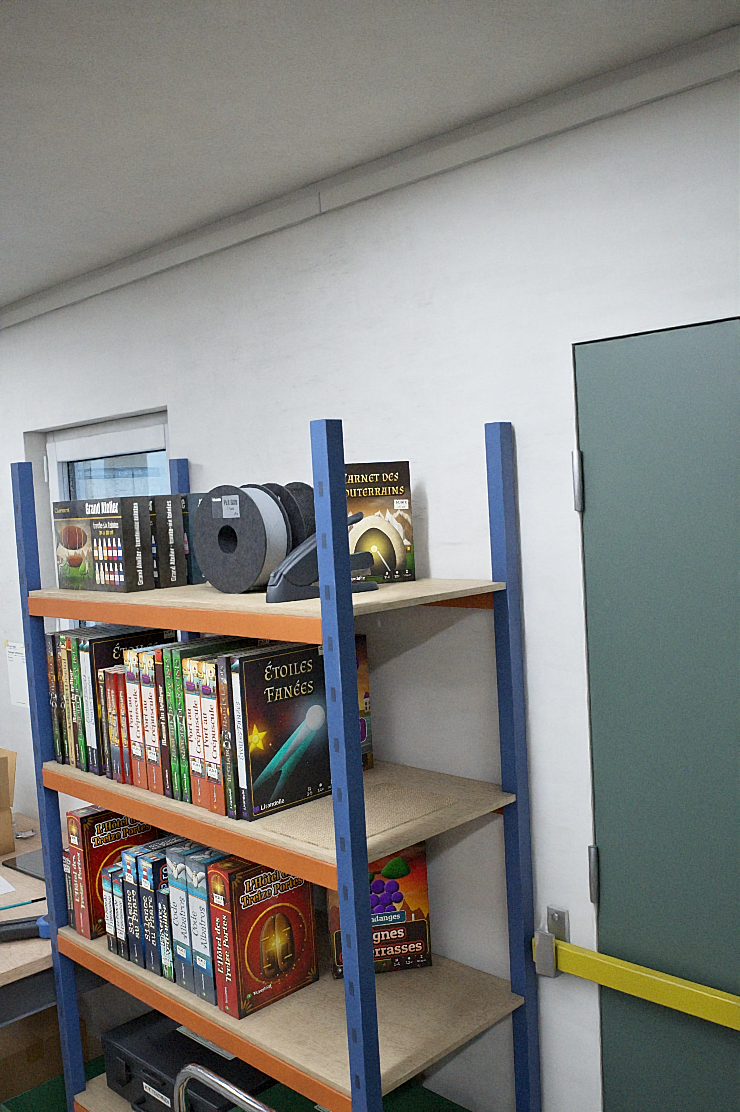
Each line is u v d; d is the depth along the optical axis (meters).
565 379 1.683
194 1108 2.008
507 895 1.808
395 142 1.851
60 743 2.154
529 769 1.805
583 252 1.637
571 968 1.724
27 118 1.623
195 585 2.060
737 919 1.542
